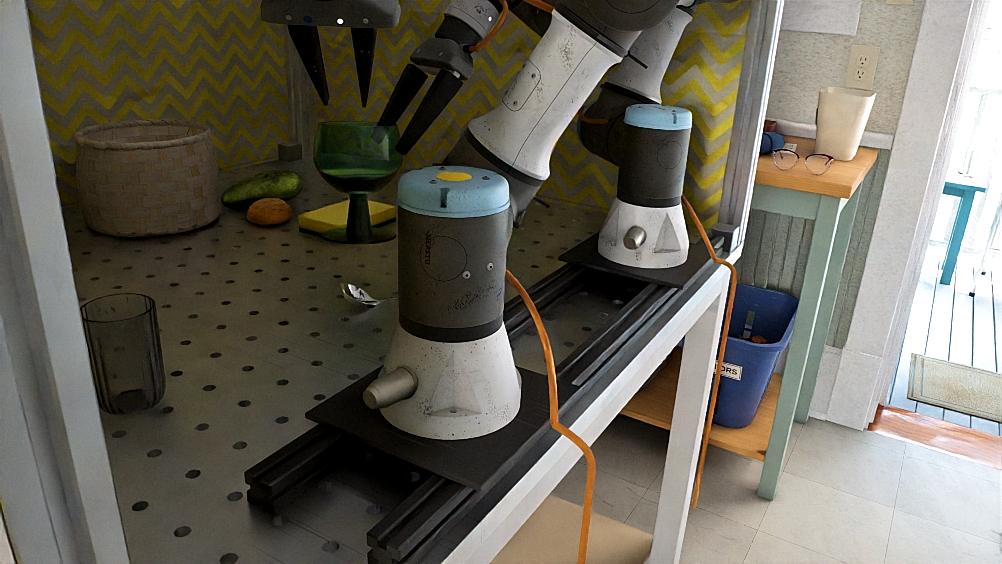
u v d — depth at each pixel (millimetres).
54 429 252
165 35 1341
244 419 686
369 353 818
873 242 2178
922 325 3162
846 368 2325
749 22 1102
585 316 935
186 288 962
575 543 1493
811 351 2301
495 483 610
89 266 1019
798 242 2309
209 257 1071
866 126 2110
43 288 233
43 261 231
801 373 1863
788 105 2206
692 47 1195
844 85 2086
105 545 275
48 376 242
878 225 2156
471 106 1444
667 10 524
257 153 1597
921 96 1997
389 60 1510
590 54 627
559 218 1324
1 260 228
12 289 233
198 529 546
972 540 1884
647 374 942
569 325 909
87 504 265
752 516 1950
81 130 1159
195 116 1438
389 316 910
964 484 2109
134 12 1278
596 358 766
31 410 247
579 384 732
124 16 1264
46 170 225
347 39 1549
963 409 2498
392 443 599
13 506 240
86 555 273
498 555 1452
